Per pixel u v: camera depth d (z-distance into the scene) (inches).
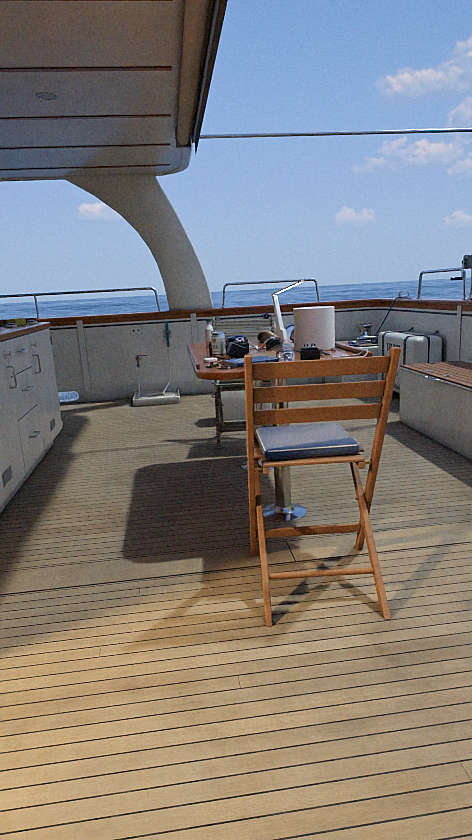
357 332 226.11
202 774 46.74
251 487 73.87
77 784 46.45
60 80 103.36
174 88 110.60
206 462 132.30
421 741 48.84
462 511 96.45
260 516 75.63
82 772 47.60
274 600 72.19
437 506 99.16
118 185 187.58
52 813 43.95
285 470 96.98
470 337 158.21
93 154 157.80
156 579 79.20
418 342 170.90
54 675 60.12
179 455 139.26
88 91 109.63
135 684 58.02
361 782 45.16
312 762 47.31
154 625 68.20
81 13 79.55
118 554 87.54
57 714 54.43
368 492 75.61
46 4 76.61
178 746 49.77
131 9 79.21
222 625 67.42
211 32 81.33
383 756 47.52
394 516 95.96
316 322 99.63
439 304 174.37
